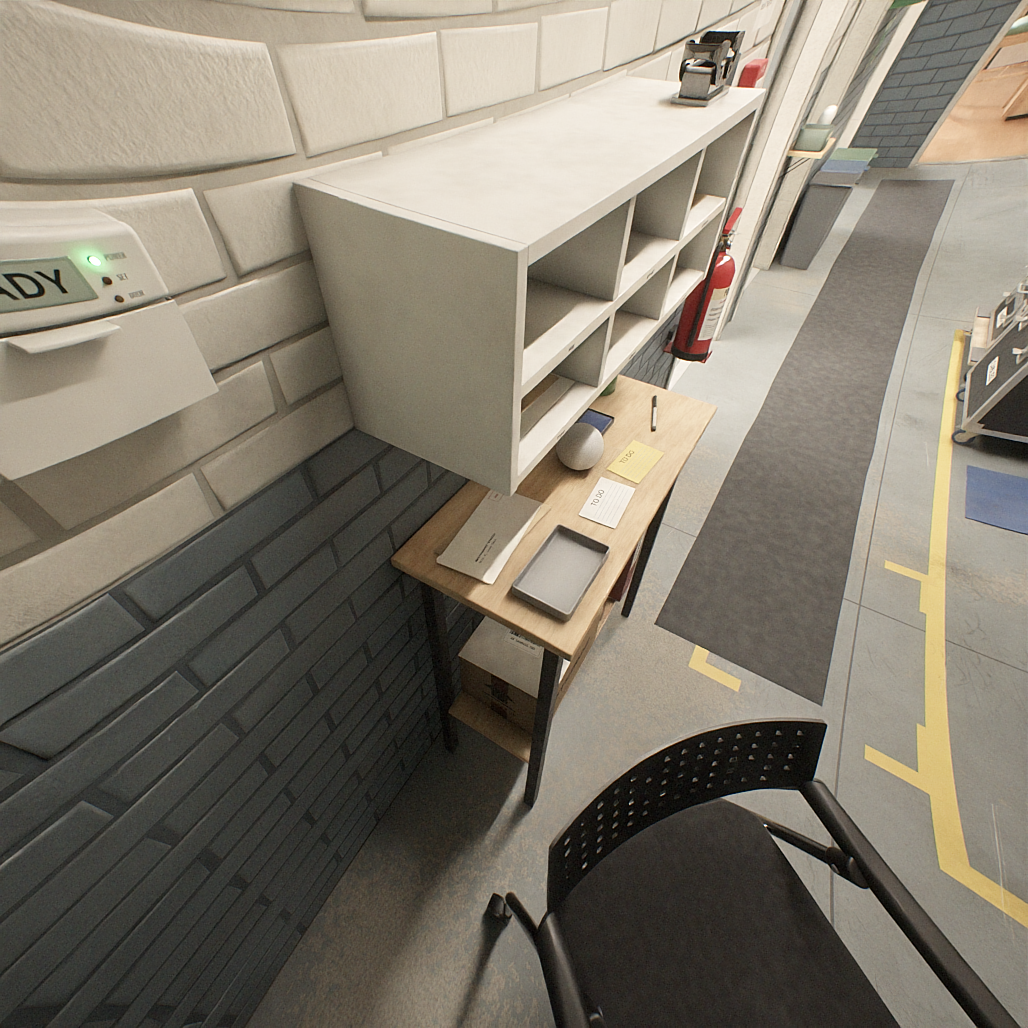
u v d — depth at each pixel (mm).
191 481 553
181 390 469
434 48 620
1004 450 2756
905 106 5952
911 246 4650
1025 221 4863
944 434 2838
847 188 3917
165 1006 957
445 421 621
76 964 745
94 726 589
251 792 877
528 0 730
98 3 408
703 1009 898
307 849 1139
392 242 502
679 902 970
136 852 727
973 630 2004
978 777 1660
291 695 859
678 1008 895
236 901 990
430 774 1541
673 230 863
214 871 891
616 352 878
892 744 1692
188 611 615
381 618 1009
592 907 958
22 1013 726
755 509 2371
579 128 748
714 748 882
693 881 991
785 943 956
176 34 435
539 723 1112
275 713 842
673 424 1248
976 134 6688
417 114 625
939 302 3930
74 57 400
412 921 1328
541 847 1435
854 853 903
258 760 858
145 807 699
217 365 526
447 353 552
